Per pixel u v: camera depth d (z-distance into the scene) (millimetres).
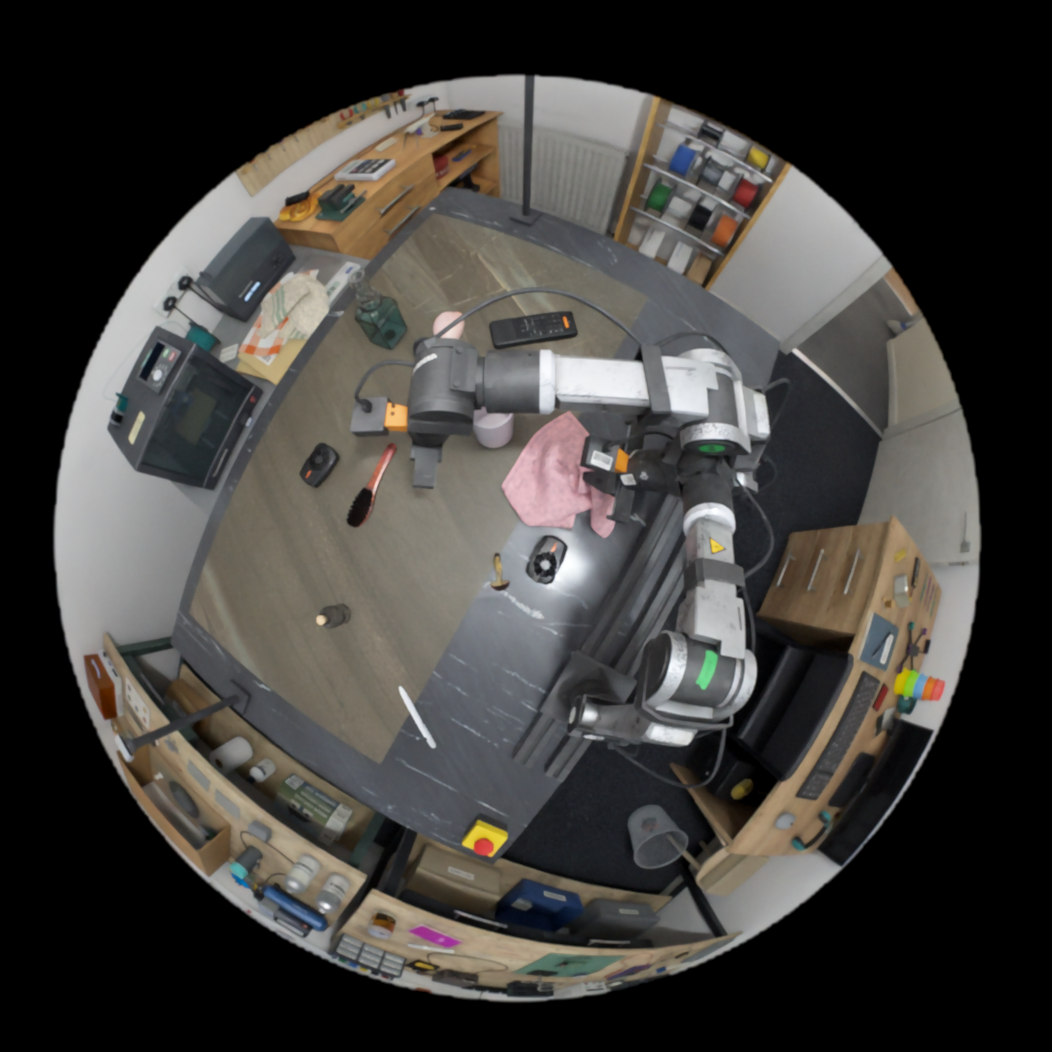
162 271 531
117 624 978
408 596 769
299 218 837
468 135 1098
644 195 1268
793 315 1435
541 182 1367
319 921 726
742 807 1292
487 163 1295
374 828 1154
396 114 777
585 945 793
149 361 542
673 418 358
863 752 883
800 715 935
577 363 348
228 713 1433
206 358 666
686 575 398
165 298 629
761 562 402
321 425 784
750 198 808
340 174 824
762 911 779
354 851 977
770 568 1664
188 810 799
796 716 953
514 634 768
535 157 1198
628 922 1211
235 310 873
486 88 721
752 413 381
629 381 345
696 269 1400
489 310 796
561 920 1301
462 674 764
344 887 774
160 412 603
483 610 770
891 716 870
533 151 1156
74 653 559
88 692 643
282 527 775
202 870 514
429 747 757
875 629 903
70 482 512
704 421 354
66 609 530
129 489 906
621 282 804
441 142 872
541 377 335
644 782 1618
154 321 663
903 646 912
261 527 775
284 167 638
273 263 886
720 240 1115
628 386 345
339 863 837
